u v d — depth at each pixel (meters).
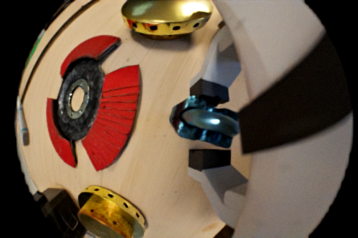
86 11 0.050
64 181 0.057
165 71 0.081
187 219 0.085
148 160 0.079
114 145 0.066
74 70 0.058
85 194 0.053
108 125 0.063
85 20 0.055
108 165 0.073
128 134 0.069
